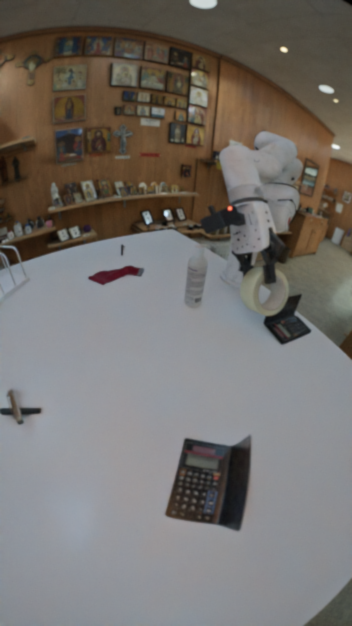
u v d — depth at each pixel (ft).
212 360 1.500
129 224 6.242
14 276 2.192
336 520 0.587
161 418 1.161
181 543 0.634
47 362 1.385
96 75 2.385
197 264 1.618
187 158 5.467
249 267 1.427
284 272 8.910
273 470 0.912
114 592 0.380
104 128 3.690
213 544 0.624
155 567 0.524
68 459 0.916
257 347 1.611
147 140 4.523
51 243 4.826
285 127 5.588
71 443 0.989
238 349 1.588
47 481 0.796
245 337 1.688
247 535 0.645
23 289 2.075
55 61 1.523
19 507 0.634
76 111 2.981
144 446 1.028
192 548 0.612
